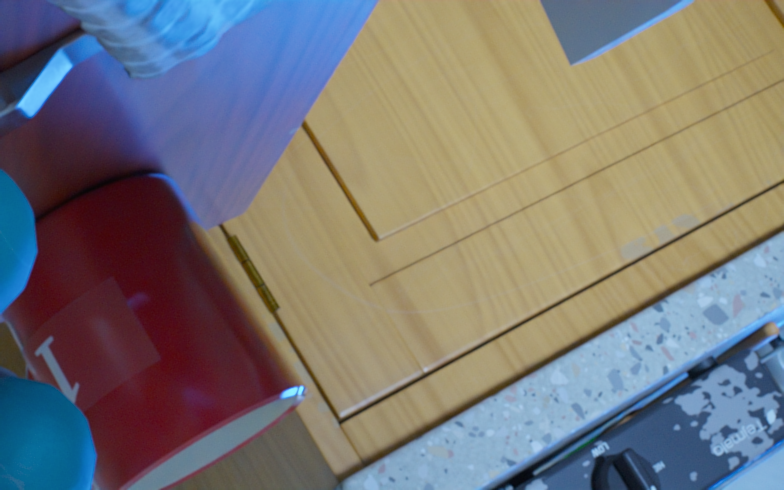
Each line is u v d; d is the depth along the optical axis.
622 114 1.032
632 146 1.032
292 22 0.519
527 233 0.968
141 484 0.589
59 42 0.431
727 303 0.961
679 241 1.005
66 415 0.107
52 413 0.106
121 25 0.250
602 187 1.002
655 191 1.015
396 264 0.937
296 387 0.557
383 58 0.985
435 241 0.953
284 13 0.508
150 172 0.576
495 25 1.026
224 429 0.606
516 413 0.882
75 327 0.541
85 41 0.435
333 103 0.960
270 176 0.923
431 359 0.912
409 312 0.919
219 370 0.538
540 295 0.954
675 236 1.007
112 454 0.538
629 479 0.995
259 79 0.551
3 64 0.427
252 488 0.967
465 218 0.967
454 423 0.866
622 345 0.923
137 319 0.538
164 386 0.533
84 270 0.542
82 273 0.542
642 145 1.036
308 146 0.949
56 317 0.543
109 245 0.545
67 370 0.543
